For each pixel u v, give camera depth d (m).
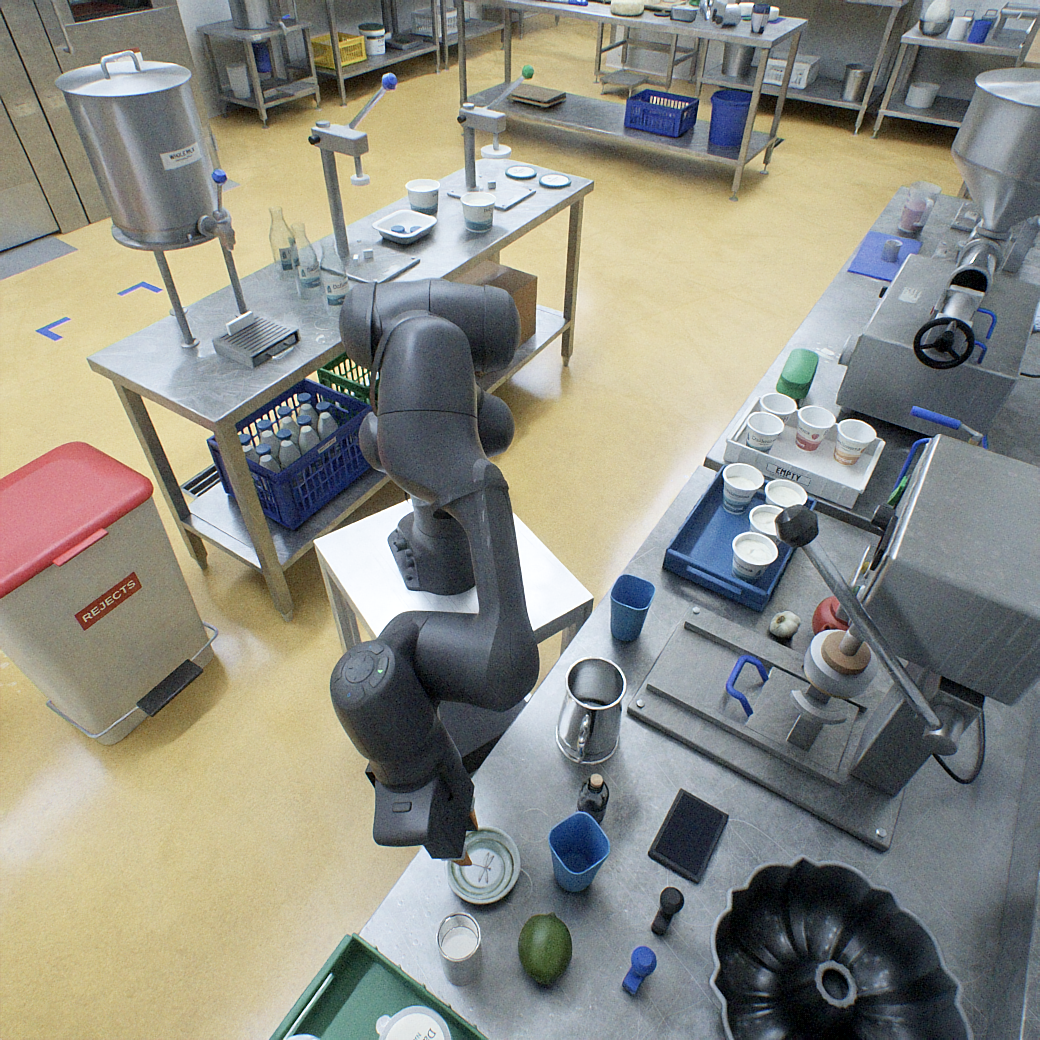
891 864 0.941
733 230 4.338
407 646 0.746
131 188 1.567
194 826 1.792
